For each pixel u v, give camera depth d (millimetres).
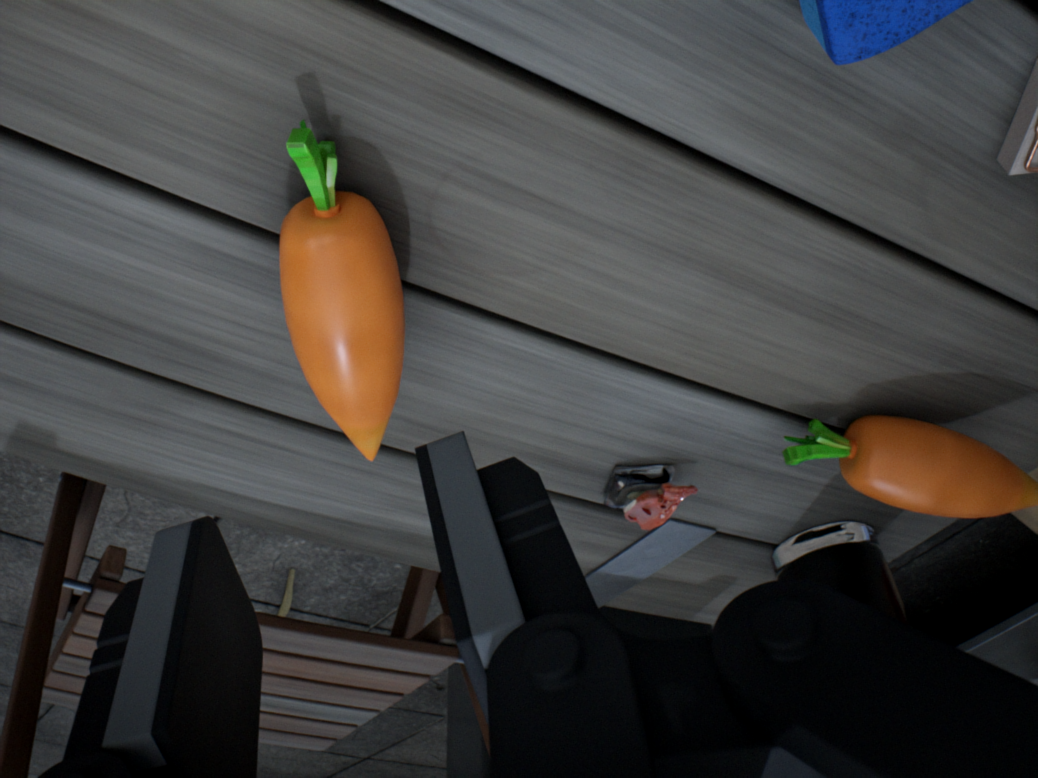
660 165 305
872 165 307
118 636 93
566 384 375
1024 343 372
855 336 363
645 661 70
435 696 2030
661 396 382
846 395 388
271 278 335
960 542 1652
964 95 290
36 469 1415
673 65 281
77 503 756
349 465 411
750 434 403
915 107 292
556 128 295
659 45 276
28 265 331
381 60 279
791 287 343
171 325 351
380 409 305
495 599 79
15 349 361
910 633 58
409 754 2335
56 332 354
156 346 359
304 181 307
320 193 285
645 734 60
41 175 305
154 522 1510
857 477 374
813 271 338
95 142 297
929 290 347
